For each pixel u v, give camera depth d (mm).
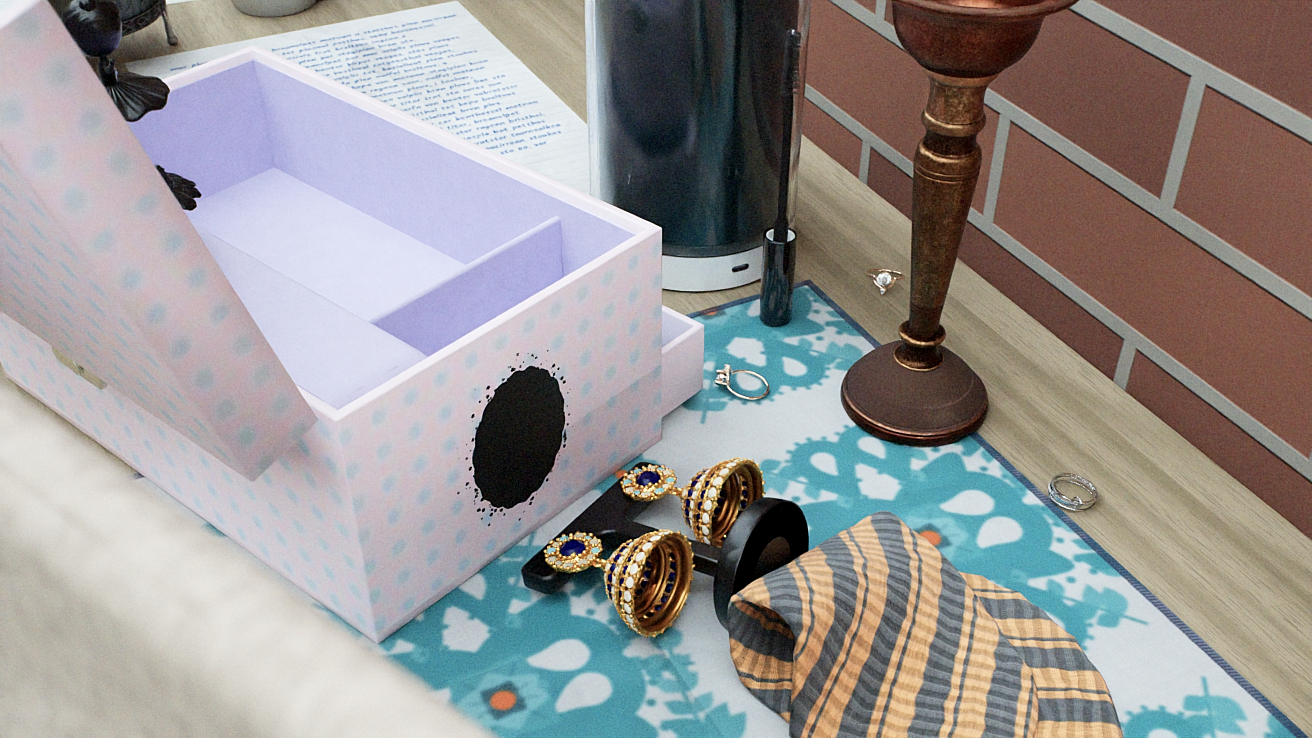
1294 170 554
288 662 130
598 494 565
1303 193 553
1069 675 492
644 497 537
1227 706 488
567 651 502
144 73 845
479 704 483
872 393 594
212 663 132
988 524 556
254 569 140
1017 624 510
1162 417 663
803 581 470
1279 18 538
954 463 584
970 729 468
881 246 712
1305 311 570
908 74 758
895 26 503
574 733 474
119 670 145
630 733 475
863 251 708
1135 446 595
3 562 150
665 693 488
